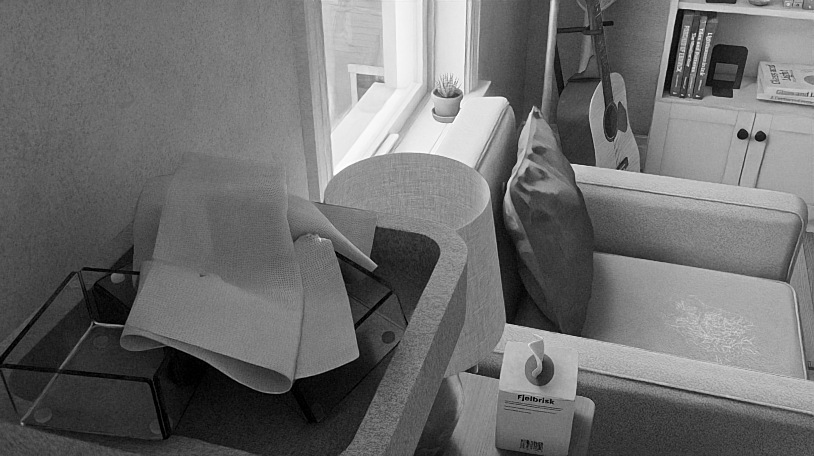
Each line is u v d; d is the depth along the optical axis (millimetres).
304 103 1111
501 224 1697
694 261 1928
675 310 1762
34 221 649
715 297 1782
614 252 1981
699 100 2648
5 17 588
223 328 503
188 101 840
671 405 1364
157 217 616
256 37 962
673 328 1721
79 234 705
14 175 620
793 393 1325
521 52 2914
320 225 625
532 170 1577
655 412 1381
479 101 1815
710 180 2746
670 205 1869
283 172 646
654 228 1909
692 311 1752
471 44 2056
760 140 2581
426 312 591
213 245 604
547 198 1556
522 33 2870
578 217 1622
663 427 1394
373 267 638
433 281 622
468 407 1335
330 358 527
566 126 2376
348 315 555
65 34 650
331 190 1073
